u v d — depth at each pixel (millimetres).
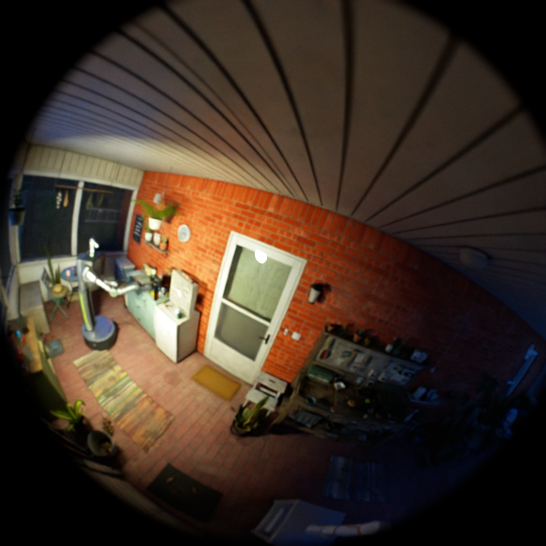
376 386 1573
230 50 149
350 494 543
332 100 270
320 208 1624
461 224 484
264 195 1765
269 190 1719
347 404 1322
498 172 141
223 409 1545
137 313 2113
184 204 2100
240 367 2145
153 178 2301
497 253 412
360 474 818
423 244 1174
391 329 1534
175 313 1880
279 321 1873
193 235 2093
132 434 634
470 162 196
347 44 105
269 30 99
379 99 207
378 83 166
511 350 827
